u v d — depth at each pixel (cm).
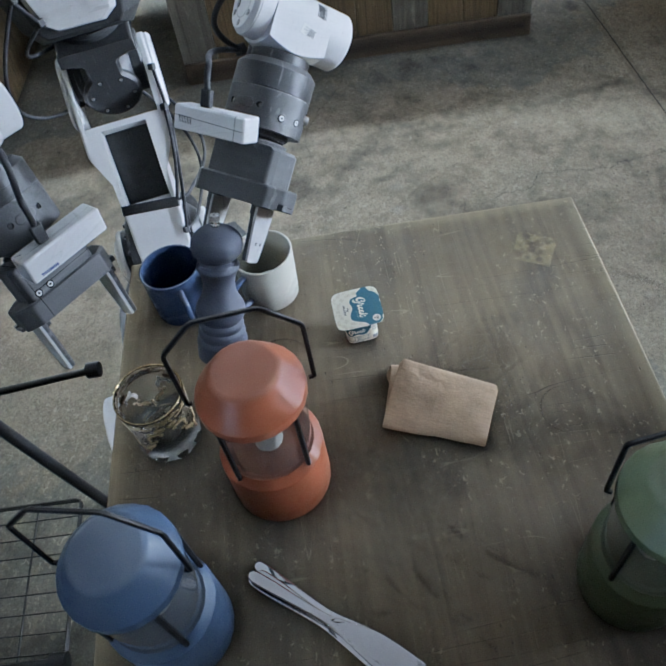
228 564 76.8
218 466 84.6
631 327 90.7
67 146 266.0
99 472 175.2
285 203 74.1
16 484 175.4
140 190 131.3
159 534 50.9
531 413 84.5
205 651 66.0
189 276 102.5
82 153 261.9
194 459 85.6
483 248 102.3
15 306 71.0
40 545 164.2
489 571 73.2
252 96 71.6
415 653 68.9
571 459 80.1
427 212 221.0
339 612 72.3
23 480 175.9
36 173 257.4
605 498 76.7
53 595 156.1
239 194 74.3
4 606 155.4
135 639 63.3
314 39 73.1
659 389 84.5
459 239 103.9
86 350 200.8
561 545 74.0
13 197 64.9
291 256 95.0
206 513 80.9
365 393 88.9
